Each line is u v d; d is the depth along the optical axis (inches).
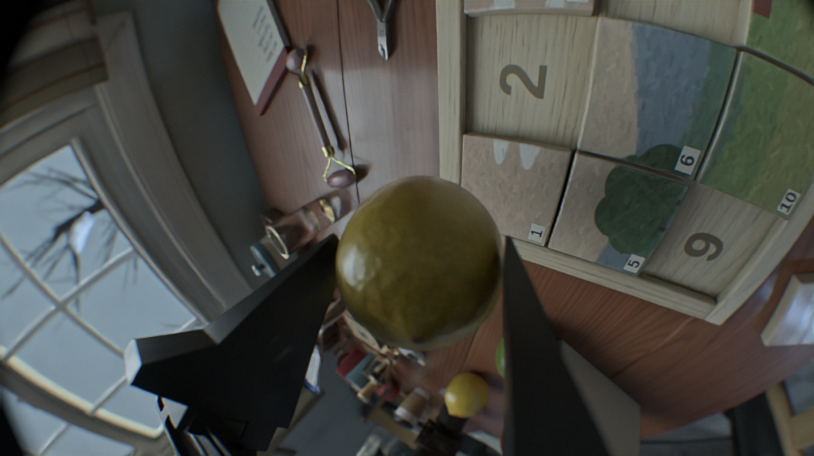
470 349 11.33
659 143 2.83
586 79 3.28
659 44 2.03
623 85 2.73
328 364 37.36
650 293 4.31
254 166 14.25
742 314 3.16
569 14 2.72
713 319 3.44
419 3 4.01
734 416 17.57
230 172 15.30
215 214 15.24
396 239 2.23
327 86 6.84
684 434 37.04
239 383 2.10
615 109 3.01
